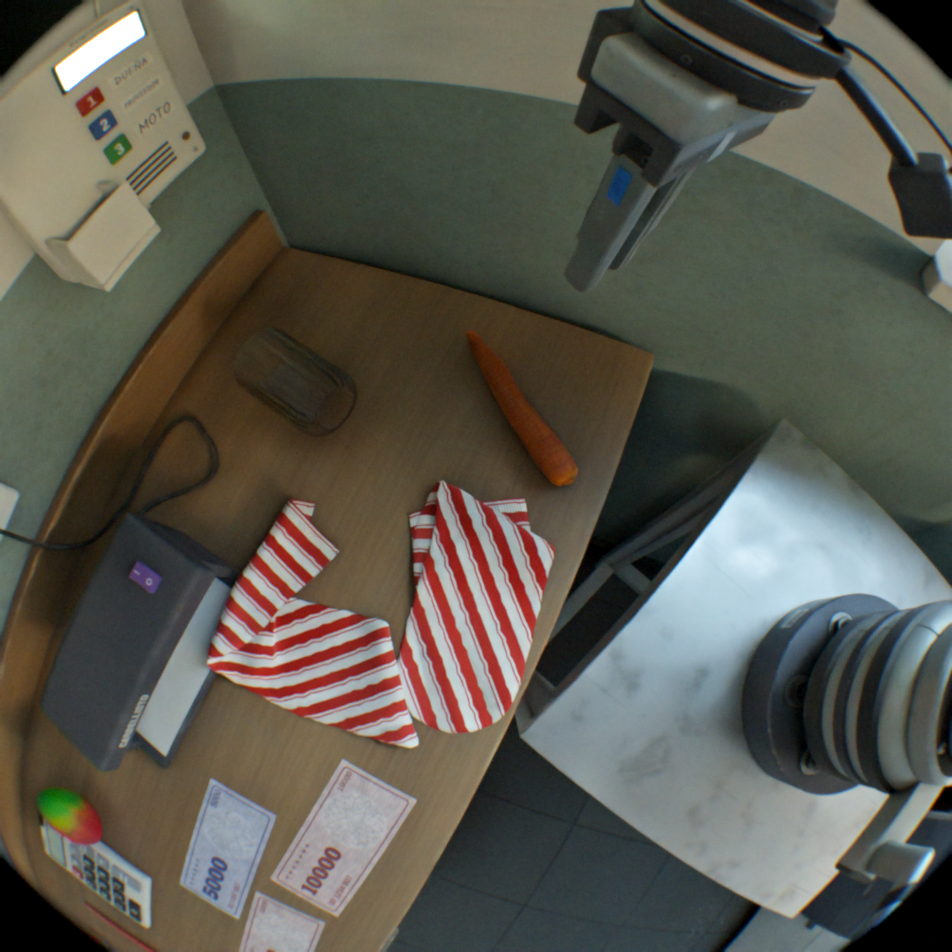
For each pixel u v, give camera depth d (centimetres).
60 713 25.3
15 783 28.0
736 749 31.5
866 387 35.2
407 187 38.6
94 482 38.0
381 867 29.1
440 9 21.0
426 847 29.8
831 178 21.2
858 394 36.6
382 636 34.9
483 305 46.2
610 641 35.5
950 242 21.4
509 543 36.5
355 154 36.5
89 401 36.1
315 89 30.2
